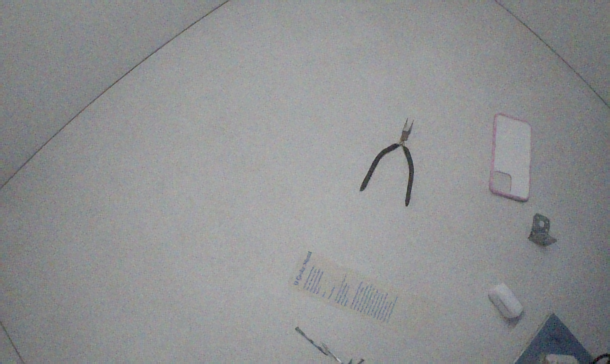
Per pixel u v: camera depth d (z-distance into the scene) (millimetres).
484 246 633
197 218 642
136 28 664
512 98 723
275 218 644
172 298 601
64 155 674
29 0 456
